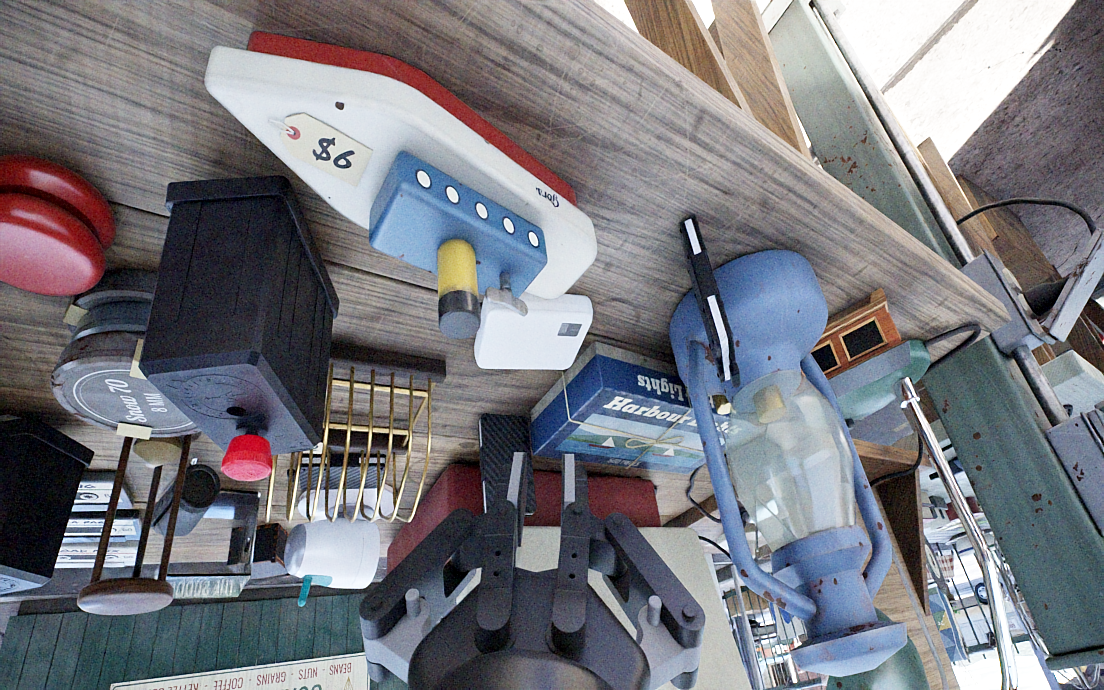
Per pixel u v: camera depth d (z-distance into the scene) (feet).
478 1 0.756
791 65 3.459
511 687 0.416
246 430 0.844
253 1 0.703
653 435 1.770
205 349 0.717
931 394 2.517
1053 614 2.053
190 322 0.732
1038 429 2.164
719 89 1.780
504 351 1.365
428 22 0.765
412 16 0.755
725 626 2.012
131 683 9.710
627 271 1.298
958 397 2.418
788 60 3.485
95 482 1.540
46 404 1.271
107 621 9.902
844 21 3.740
